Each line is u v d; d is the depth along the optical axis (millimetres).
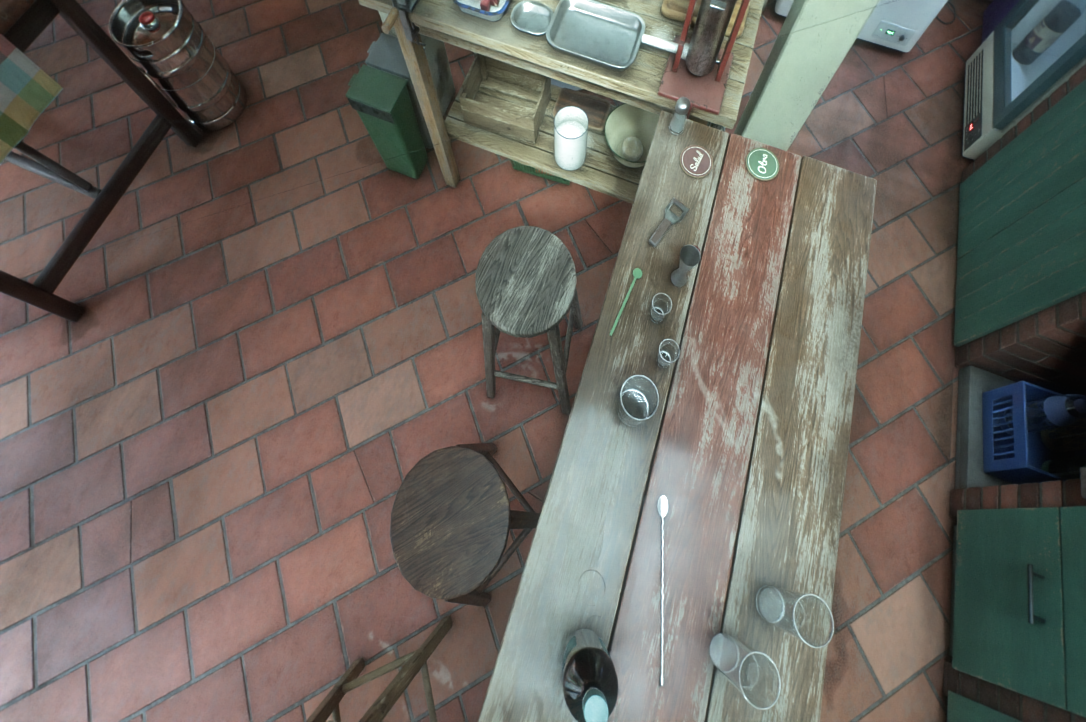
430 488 1111
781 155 1125
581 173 1908
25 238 2114
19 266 2069
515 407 1865
